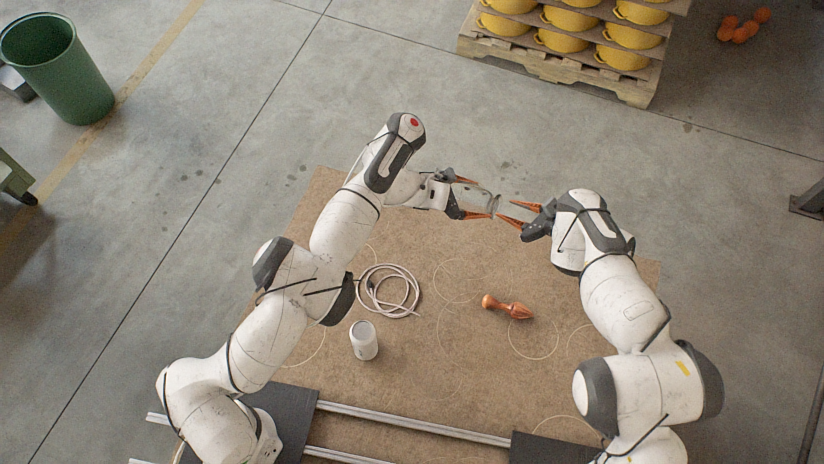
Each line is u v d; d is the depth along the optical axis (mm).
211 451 1060
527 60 2828
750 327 2321
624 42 2616
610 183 2625
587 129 2763
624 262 978
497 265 1683
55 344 2253
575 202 1129
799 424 2152
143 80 2865
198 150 2678
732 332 2310
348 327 1593
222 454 1057
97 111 2701
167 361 2227
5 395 2163
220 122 2754
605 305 906
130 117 2760
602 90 2874
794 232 2521
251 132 2729
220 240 2467
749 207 2576
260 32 3024
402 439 1459
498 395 1512
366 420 1479
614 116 2801
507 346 1573
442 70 2922
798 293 2390
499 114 2798
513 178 2631
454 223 1745
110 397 2164
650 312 859
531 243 1717
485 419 1484
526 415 1490
